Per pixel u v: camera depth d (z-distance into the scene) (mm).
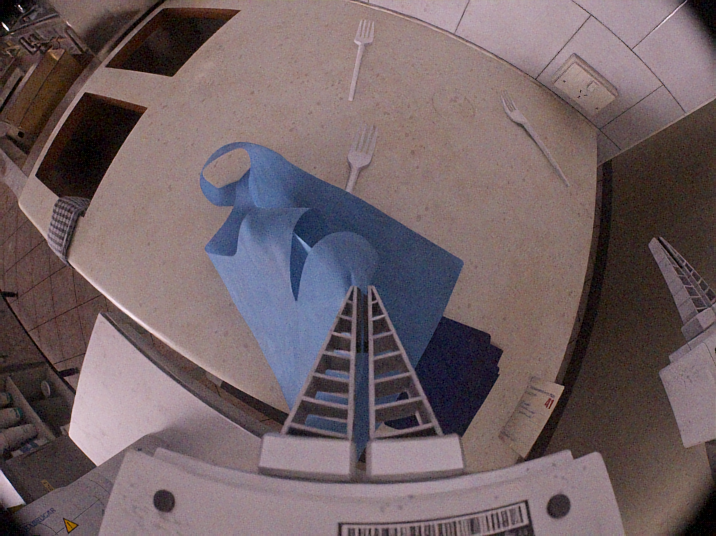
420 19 415
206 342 322
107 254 325
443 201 368
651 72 219
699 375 56
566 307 361
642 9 140
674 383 72
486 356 329
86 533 101
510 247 366
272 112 371
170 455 57
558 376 1264
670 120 259
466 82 405
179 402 337
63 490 121
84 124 435
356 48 400
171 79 372
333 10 415
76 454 577
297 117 372
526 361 346
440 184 371
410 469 56
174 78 372
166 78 372
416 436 71
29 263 1116
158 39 497
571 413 1080
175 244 336
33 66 389
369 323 103
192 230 340
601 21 214
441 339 326
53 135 342
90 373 325
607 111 364
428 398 315
